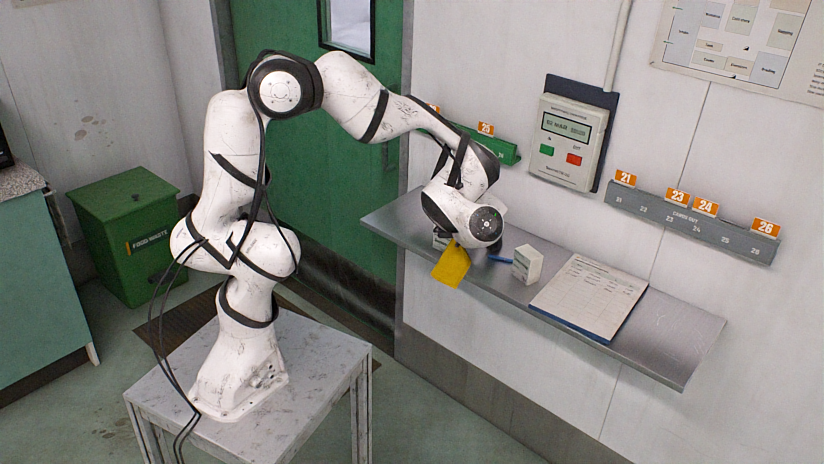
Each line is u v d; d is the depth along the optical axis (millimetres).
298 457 2202
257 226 1167
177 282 2965
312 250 2821
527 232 1845
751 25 1242
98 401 2383
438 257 1724
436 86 1861
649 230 1584
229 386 1250
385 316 2644
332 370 1383
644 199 1496
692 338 1479
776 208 1358
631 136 1513
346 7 7603
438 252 1744
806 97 1229
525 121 1700
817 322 1398
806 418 1508
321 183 2564
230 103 1077
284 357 1410
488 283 1633
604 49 1470
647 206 1499
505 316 2065
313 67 1059
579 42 1504
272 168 2768
